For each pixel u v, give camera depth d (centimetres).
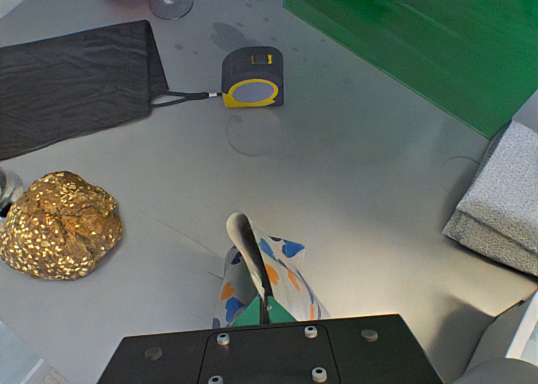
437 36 43.6
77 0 57.5
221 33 54.6
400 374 14.3
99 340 40.5
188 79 52.0
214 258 43.2
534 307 30.1
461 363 38.8
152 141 48.8
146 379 15.1
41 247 40.4
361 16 48.1
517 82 41.1
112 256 43.6
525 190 42.9
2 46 54.8
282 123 49.2
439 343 39.5
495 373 5.6
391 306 40.9
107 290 42.3
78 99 50.8
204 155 47.9
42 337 40.8
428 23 43.3
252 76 44.7
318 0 50.9
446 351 39.2
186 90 51.4
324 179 46.3
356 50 52.4
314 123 49.1
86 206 42.9
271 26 54.8
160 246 43.9
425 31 44.2
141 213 45.4
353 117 49.2
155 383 14.8
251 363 15.5
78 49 52.8
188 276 42.6
